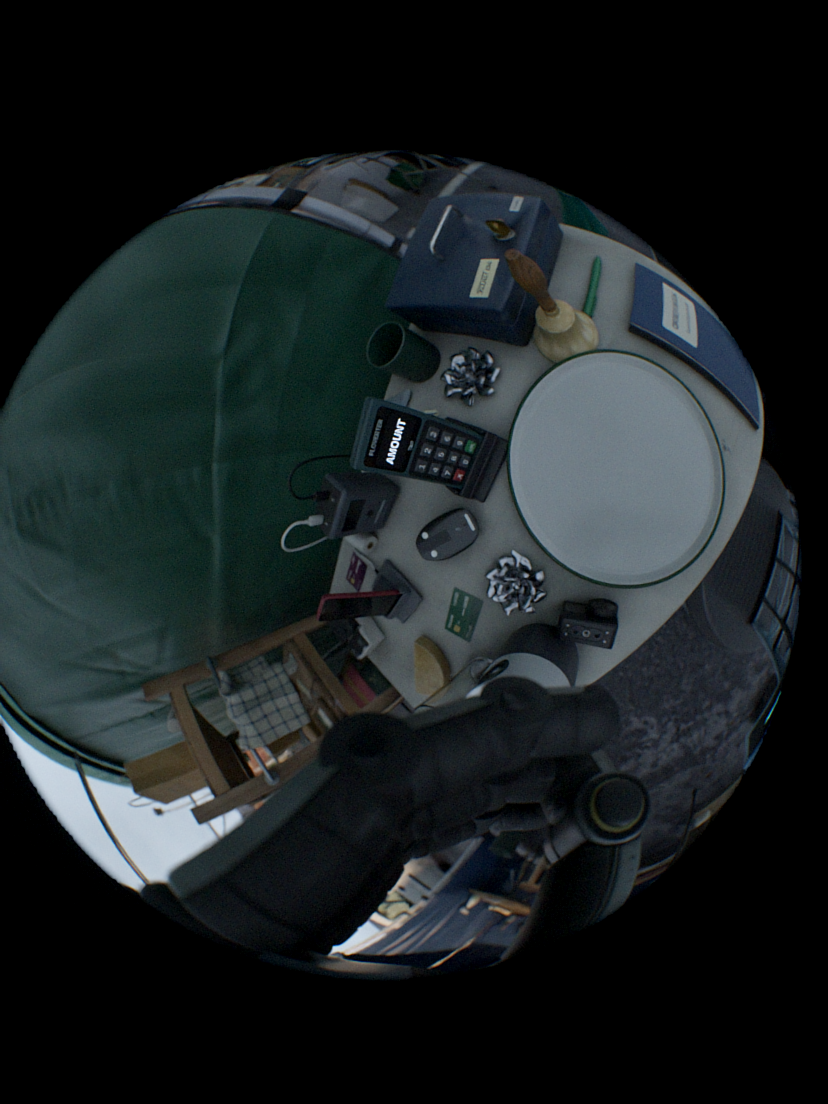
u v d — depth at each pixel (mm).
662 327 70
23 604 137
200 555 473
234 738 872
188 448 326
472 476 286
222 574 542
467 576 371
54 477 153
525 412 235
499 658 267
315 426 481
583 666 264
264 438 419
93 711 372
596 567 228
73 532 223
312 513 647
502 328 185
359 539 475
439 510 376
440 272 162
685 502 135
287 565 713
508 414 260
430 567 417
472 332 230
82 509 224
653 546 174
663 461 144
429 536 354
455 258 141
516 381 236
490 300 149
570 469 224
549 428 225
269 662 1001
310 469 550
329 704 571
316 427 484
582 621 217
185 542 424
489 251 115
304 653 629
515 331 180
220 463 388
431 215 111
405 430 230
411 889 1894
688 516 136
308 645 650
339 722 54
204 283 152
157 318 147
